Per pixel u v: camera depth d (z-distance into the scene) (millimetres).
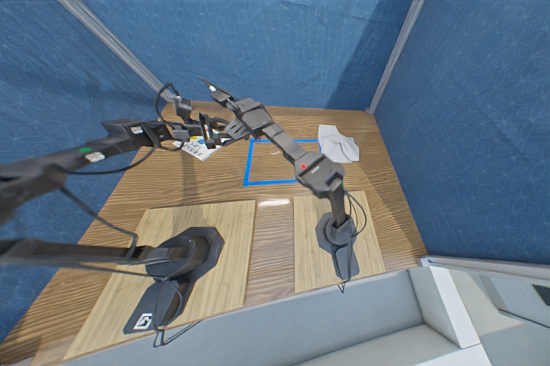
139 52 700
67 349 434
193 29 652
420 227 743
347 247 594
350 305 1139
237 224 613
